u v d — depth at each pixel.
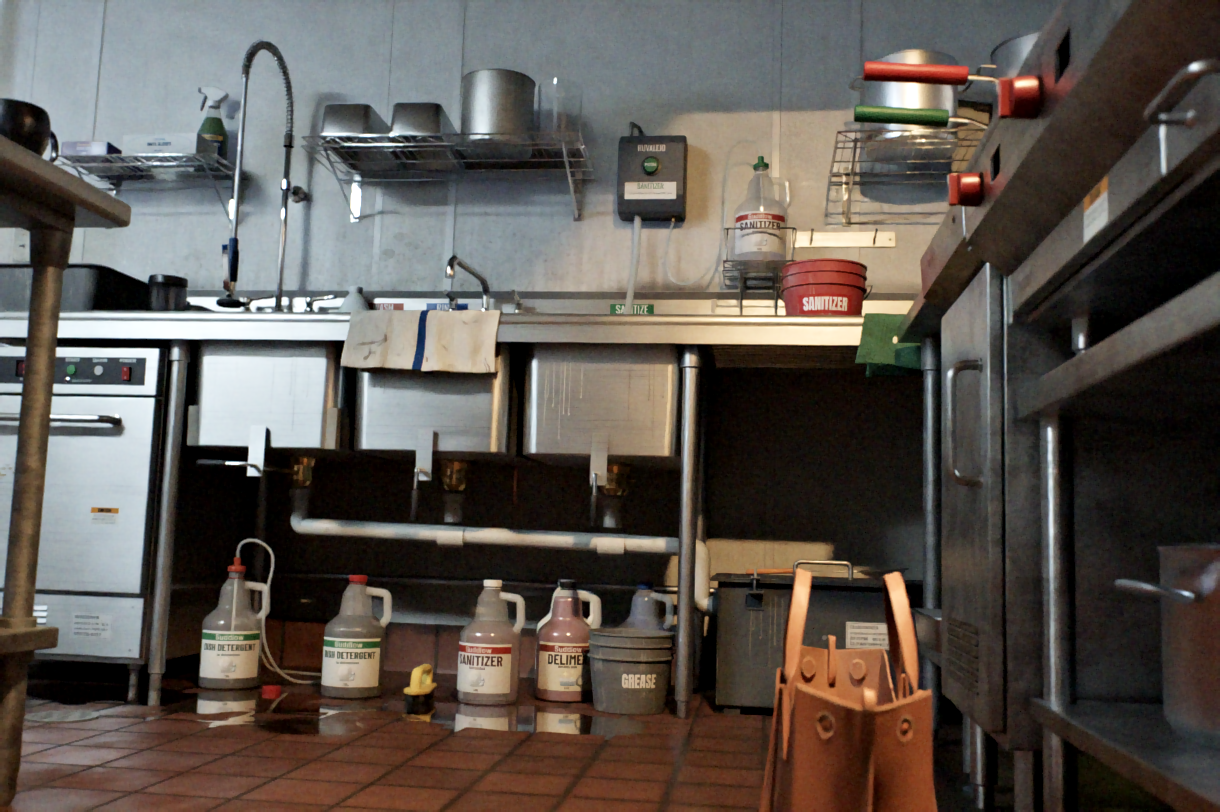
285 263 3.602
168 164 3.504
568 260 3.481
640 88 3.515
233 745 2.148
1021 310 1.470
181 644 3.035
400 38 3.640
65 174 1.622
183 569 3.039
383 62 3.638
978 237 1.472
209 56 3.721
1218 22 0.798
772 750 1.158
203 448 2.967
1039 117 1.129
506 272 3.503
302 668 3.374
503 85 3.288
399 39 3.640
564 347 2.804
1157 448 1.502
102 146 3.471
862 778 0.944
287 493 3.513
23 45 3.817
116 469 2.881
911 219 3.358
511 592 3.386
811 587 2.745
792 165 3.424
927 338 2.493
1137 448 1.505
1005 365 1.540
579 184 3.500
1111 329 1.527
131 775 1.863
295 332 2.835
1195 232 1.051
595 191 3.496
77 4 3.808
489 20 3.607
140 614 2.847
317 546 3.480
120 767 1.921
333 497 3.492
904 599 1.160
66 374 2.928
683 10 3.526
